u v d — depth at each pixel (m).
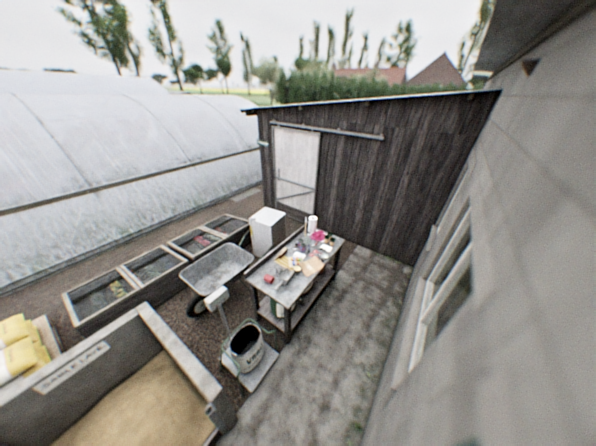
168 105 5.834
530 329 0.458
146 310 1.977
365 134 3.146
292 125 3.821
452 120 2.545
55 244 3.375
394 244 3.778
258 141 4.587
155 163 4.676
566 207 0.504
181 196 4.880
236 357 1.998
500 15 1.248
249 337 2.410
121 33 41.245
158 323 1.873
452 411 0.628
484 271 0.796
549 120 0.788
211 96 7.505
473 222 1.208
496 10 1.172
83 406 1.819
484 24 48.113
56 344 2.337
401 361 1.537
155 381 1.972
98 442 1.584
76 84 8.875
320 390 2.174
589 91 0.608
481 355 0.599
